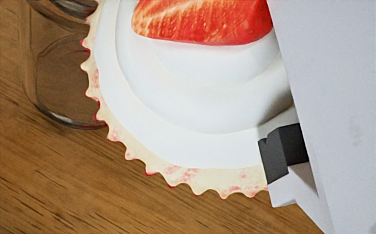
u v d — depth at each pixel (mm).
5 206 397
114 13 202
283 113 189
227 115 183
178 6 176
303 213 422
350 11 113
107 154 421
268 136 177
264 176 194
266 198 423
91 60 203
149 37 181
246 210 417
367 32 110
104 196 409
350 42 115
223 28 166
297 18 129
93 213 403
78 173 413
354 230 123
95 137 425
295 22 130
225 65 177
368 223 119
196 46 178
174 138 191
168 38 176
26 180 406
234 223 413
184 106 183
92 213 403
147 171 198
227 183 194
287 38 134
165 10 179
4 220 393
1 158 410
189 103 183
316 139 131
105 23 202
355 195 121
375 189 115
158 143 193
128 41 188
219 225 411
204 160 192
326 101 125
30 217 396
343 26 116
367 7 109
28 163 411
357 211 121
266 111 185
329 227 133
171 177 197
